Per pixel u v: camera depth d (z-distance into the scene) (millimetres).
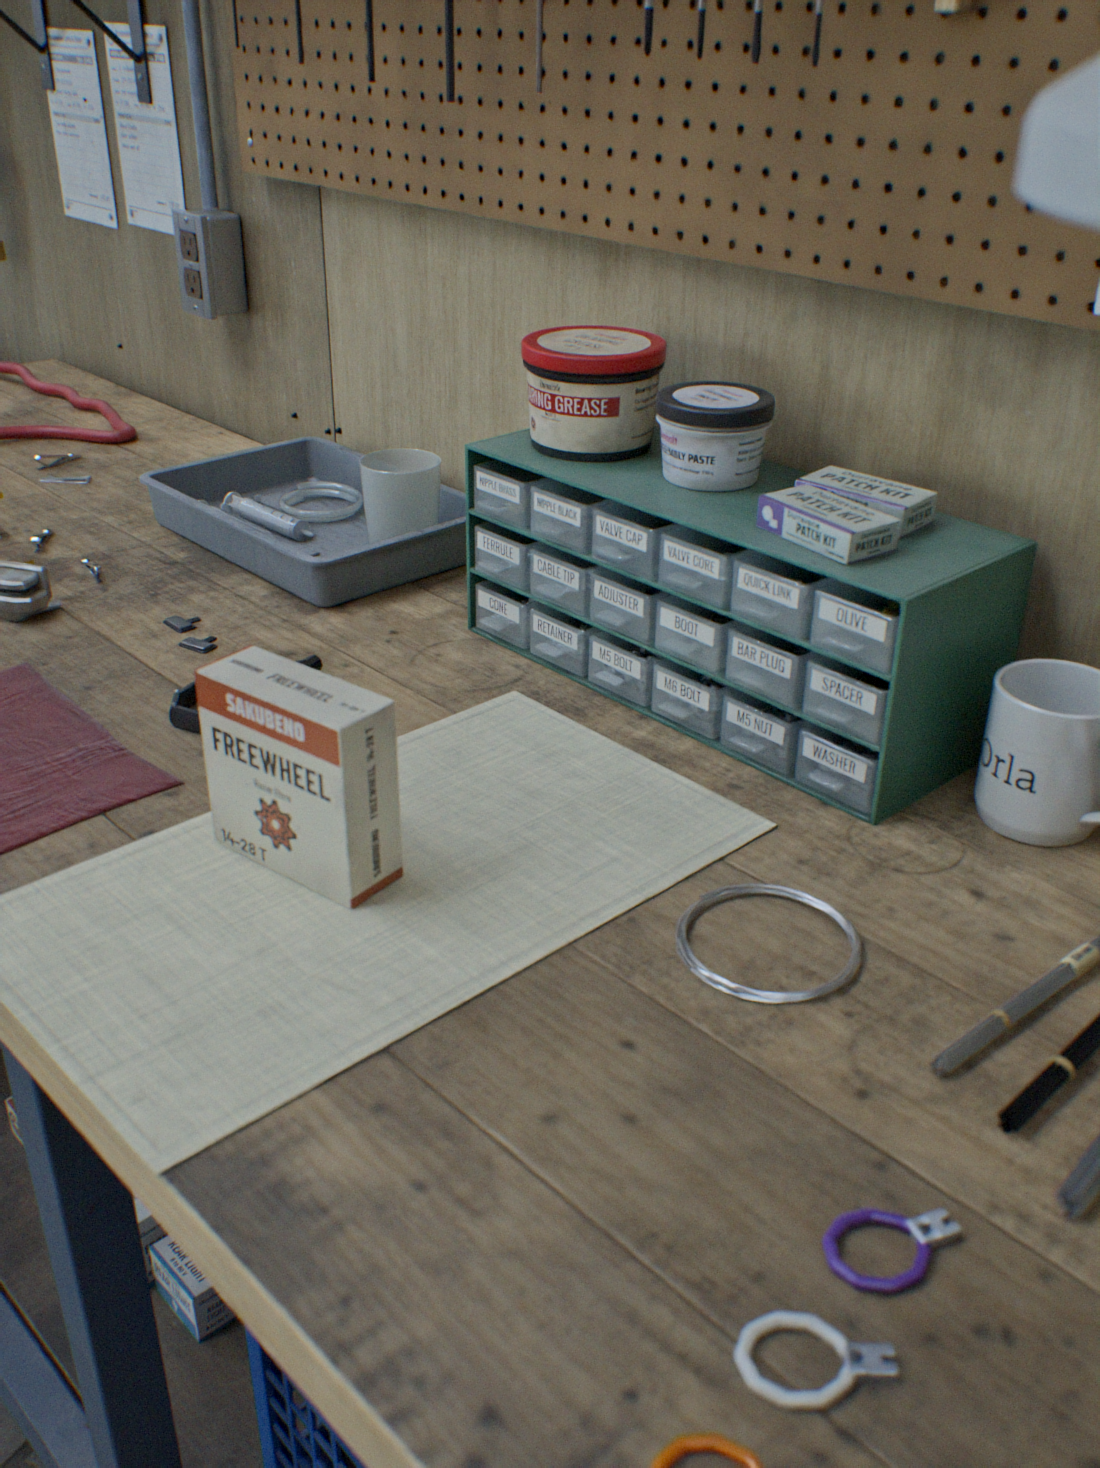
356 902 808
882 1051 712
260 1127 659
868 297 962
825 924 807
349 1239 601
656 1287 581
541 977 760
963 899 831
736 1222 612
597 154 1068
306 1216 612
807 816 911
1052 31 790
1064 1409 534
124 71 1578
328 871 806
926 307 932
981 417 928
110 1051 700
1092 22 772
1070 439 887
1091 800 865
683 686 993
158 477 1361
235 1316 1383
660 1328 564
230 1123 658
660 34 989
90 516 1391
